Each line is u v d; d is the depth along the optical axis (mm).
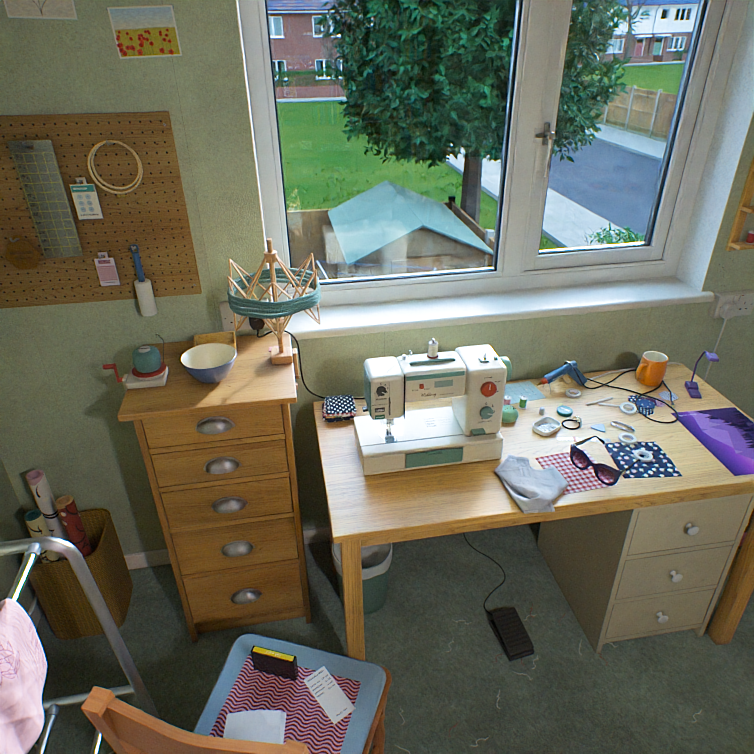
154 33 1465
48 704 1329
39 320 1768
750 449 1687
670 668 1920
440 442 1610
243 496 1747
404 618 2086
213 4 1458
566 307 2030
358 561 1507
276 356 1708
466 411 1589
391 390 1523
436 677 1900
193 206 1680
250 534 1825
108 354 1858
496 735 1748
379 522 1460
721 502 1693
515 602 2137
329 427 1806
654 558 1770
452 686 1874
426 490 1557
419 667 1929
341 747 1287
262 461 1695
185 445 1624
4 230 1612
